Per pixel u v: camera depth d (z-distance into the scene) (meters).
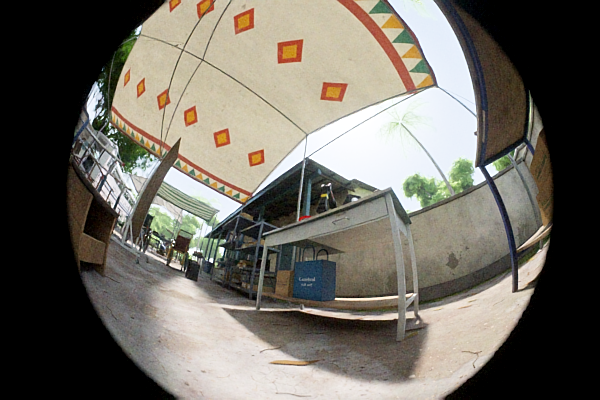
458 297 0.619
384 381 0.117
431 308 0.670
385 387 0.091
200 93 2.219
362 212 0.819
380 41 1.120
